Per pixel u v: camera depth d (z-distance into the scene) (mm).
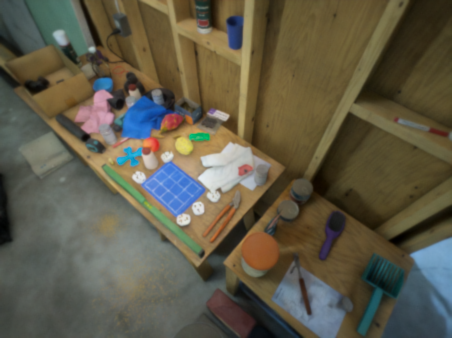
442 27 599
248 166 1148
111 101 1329
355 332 867
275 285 946
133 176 1124
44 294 1579
